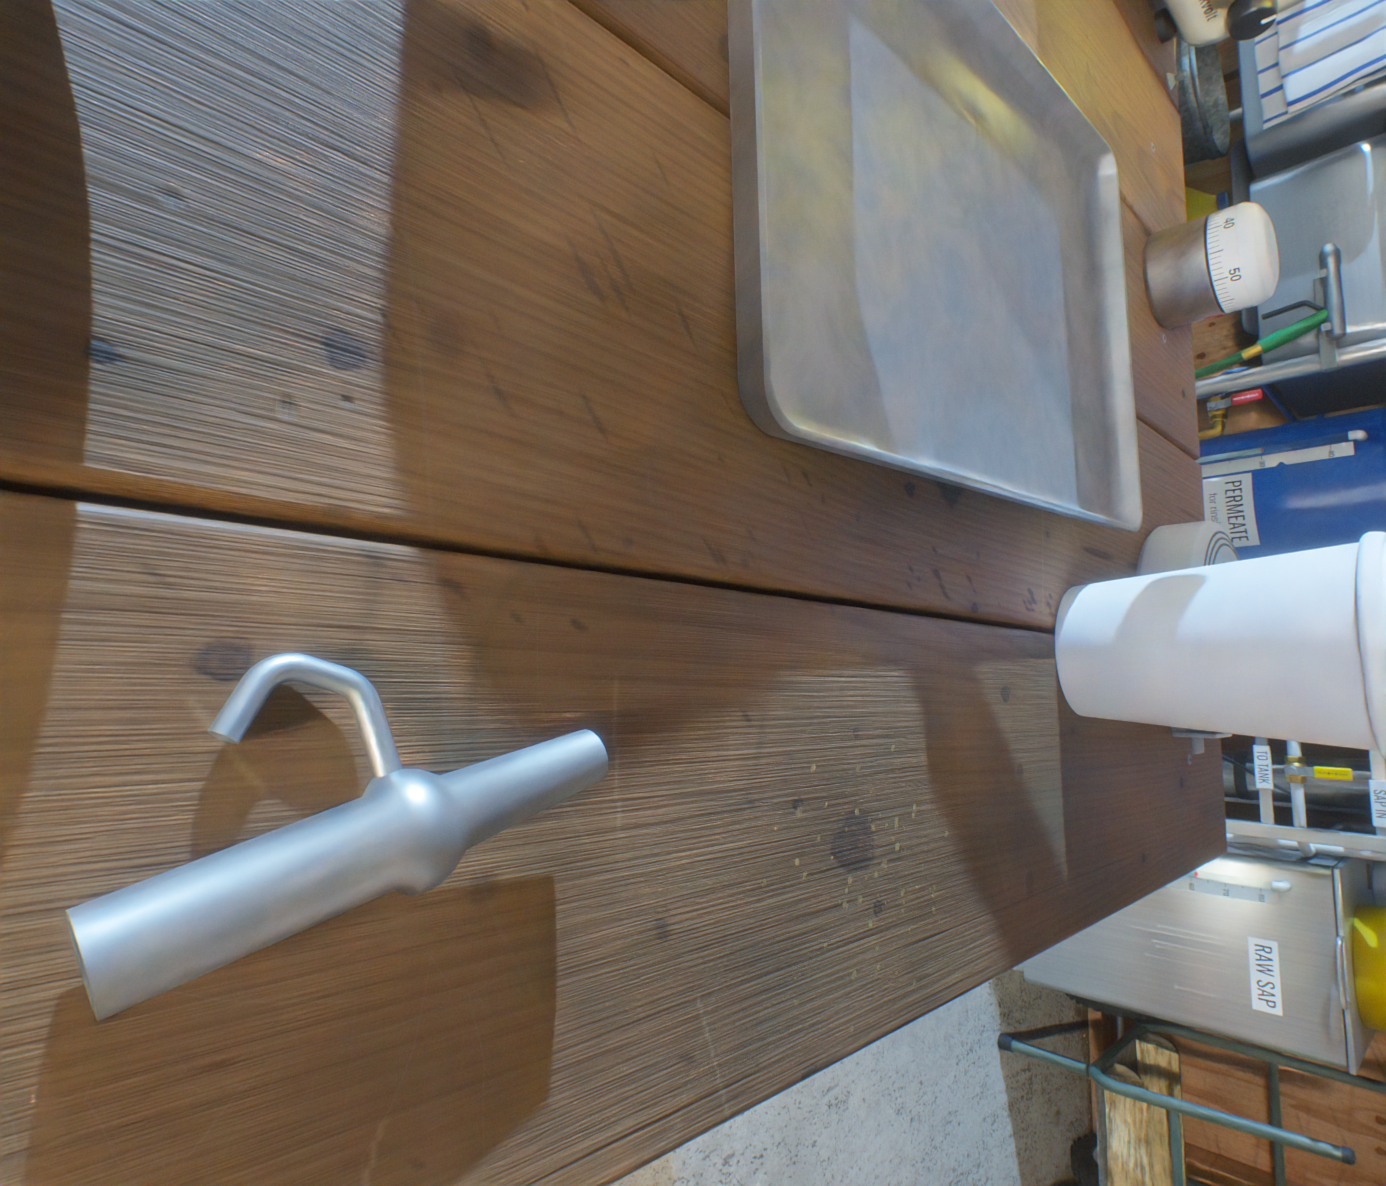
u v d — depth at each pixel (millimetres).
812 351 241
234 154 135
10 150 114
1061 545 376
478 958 154
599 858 176
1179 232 493
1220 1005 1521
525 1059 160
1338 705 287
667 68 215
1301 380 1622
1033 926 324
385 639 147
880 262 273
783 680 225
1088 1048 2194
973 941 289
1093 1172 1952
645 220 202
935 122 310
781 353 230
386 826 127
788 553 231
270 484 135
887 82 286
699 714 201
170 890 109
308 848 120
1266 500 1639
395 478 150
